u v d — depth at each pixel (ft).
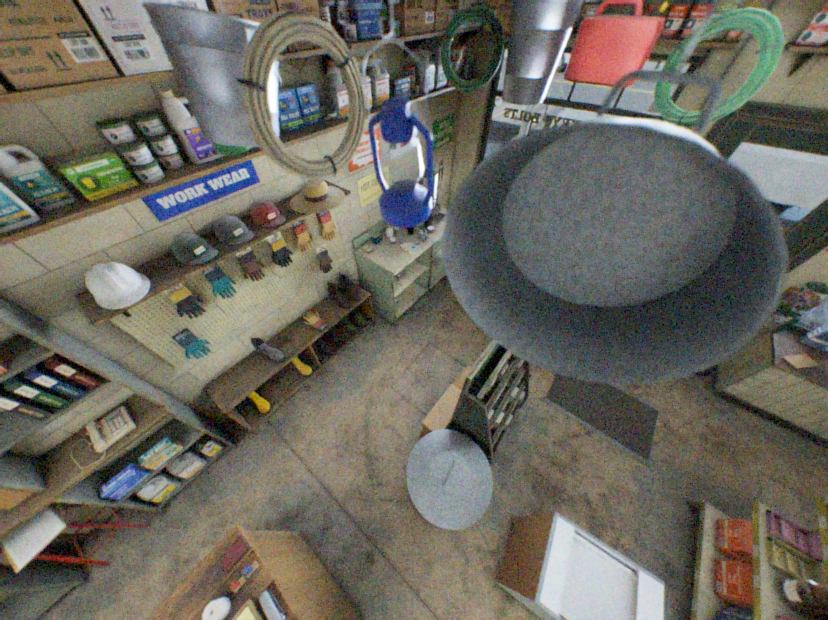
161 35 1.876
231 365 7.660
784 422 8.080
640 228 1.514
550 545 4.501
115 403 5.771
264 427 8.359
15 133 3.380
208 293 6.113
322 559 6.391
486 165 1.283
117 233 4.535
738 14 3.109
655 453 7.769
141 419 5.601
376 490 7.266
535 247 1.996
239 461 7.756
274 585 3.934
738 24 3.131
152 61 3.403
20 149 3.295
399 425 8.352
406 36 6.012
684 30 5.957
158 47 3.386
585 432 8.159
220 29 1.817
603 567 4.566
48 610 5.907
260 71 1.625
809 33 5.031
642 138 1.301
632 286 1.717
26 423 4.358
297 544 6.002
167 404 5.960
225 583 3.953
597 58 3.818
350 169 7.611
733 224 1.270
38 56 2.825
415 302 11.546
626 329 1.683
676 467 7.536
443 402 6.886
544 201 1.765
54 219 3.457
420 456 5.317
